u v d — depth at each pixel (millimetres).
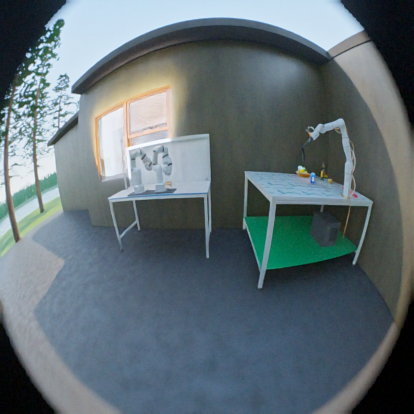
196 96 1941
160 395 525
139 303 1272
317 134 1156
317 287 1160
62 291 1097
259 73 1676
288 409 294
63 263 1596
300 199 1009
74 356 505
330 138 1748
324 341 618
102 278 1513
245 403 457
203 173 2239
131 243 2312
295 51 1313
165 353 843
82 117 2086
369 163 844
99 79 1804
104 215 2834
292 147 2018
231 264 1787
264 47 1455
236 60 1646
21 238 1958
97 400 285
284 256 1413
